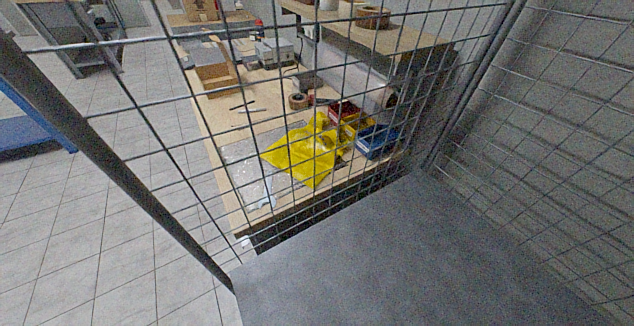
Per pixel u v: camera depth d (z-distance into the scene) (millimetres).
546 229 541
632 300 497
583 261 550
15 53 156
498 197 678
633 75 394
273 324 465
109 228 1511
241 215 649
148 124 235
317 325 467
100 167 230
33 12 2514
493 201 696
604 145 452
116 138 2191
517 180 615
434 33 673
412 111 849
